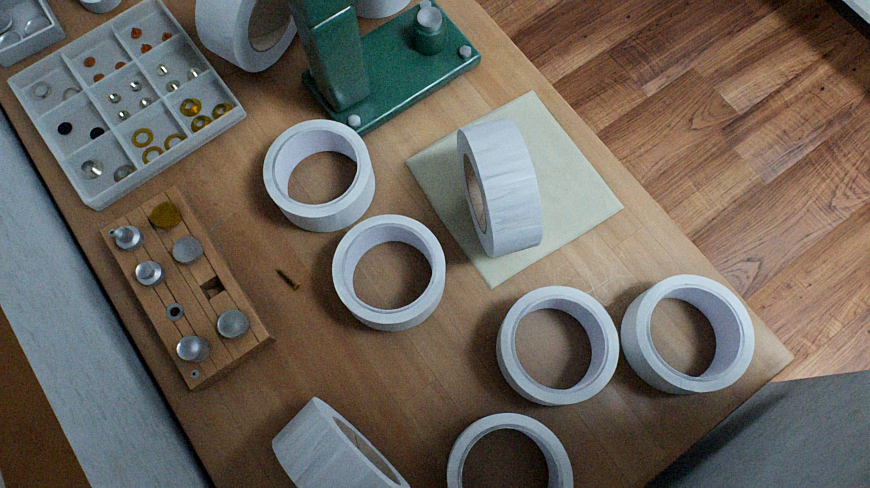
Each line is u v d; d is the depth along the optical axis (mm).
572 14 1724
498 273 559
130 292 555
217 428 517
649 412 520
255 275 560
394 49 617
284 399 525
